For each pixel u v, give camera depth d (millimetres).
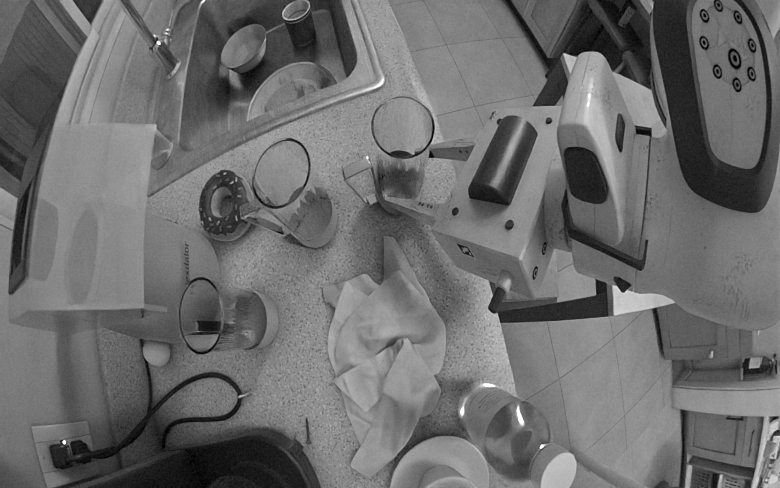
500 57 1568
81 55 246
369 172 405
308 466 301
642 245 107
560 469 137
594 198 118
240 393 335
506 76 1533
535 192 174
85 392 197
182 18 519
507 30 1630
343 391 327
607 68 109
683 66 60
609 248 119
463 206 215
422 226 387
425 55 1561
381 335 340
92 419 193
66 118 232
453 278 372
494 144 200
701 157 64
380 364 327
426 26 1621
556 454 142
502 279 182
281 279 374
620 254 113
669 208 92
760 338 406
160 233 255
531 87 1519
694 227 79
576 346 1197
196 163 412
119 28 329
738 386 486
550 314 535
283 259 379
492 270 201
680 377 1068
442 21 1634
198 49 522
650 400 1091
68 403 156
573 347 1197
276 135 421
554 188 160
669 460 962
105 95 315
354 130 420
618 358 1168
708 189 66
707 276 72
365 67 444
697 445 782
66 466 98
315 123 424
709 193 66
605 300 356
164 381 337
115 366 269
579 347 1195
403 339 312
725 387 594
